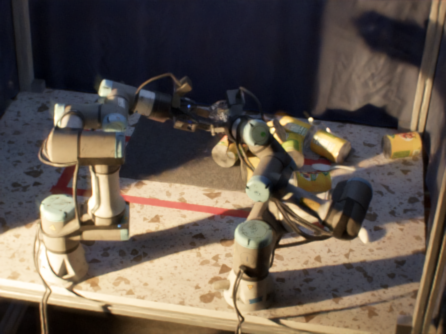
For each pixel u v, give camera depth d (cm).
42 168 274.6
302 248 248.3
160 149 284.6
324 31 286.9
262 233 219.9
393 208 264.6
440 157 257.9
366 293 234.2
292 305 229.6
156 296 230.5
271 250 223.5
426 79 284.9
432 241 204.7
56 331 346.2
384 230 256.0
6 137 287.8
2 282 234.2
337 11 281.8
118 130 230.6
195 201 263.9
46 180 269.6
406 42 284.1
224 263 242.0
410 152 283.0
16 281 233.2
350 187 219.2
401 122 297.1
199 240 249.4
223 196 266.4
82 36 301.4
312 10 282.5
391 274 240.7
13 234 248.4
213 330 350.1
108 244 246.6
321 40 289.0
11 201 260.5
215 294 231.9
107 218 222.9
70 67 309.5
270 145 219.8
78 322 350.7
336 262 243.9
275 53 293.0
